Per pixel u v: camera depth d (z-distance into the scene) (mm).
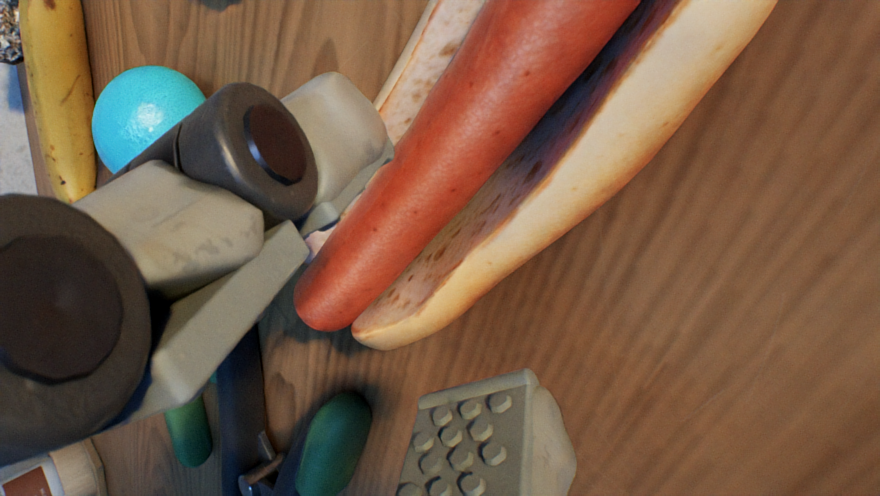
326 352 225
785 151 94
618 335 126
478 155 106
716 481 117
